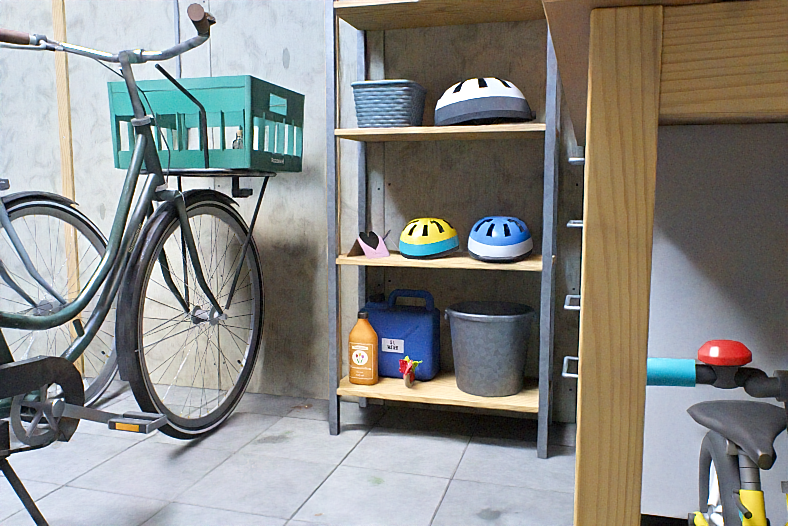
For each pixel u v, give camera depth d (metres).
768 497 1.295
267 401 2.268
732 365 0.713
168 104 1.784
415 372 2.010
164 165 1.814
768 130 1.227
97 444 1.889
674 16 0.434
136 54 1.589
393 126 1.848
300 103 2.018
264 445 1.882
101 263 1.517
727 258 1.269
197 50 2.264
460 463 1.761
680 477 1.337
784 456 1.279
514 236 1.785
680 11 0.433
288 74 2.182
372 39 2.091
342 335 2.229
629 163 0.444
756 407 1.008
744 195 1.249
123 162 1.849
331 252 1.894
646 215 0.444
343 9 1.833
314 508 1.514
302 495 1.577
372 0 1.785
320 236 2.212
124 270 1.573
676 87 0.438
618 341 0.458
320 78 2.153
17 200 1.981
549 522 1.451
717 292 1.281
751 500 0.938
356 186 2.159
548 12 0.454
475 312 2.041
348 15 1.897
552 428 2.014
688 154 1.269
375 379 1.973
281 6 2.163
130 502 1.543
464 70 2.023
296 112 1.996
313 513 1.491
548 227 1.719
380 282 2.171
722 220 1.265
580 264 2.001
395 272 2.153
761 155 1.234
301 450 1.847
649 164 0.441
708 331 1.293
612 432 0.466
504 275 2.057
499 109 1.768
